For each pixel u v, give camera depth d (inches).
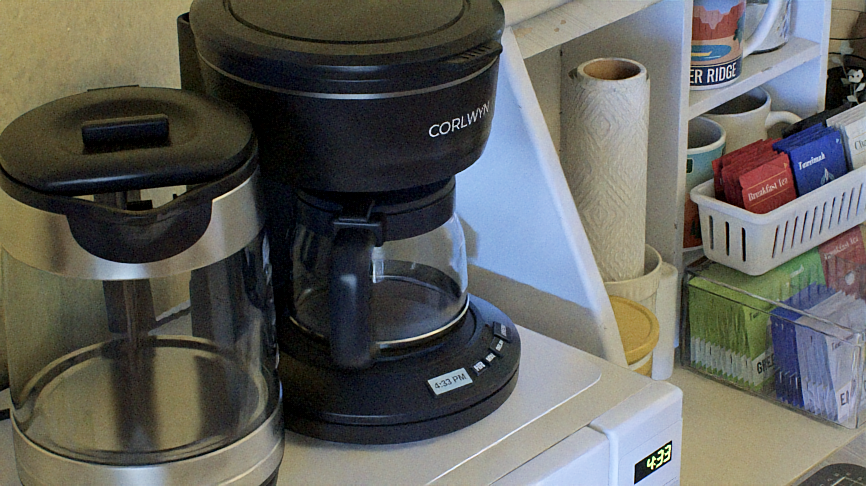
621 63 64.94
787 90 75.25
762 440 66.63
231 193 46.02
